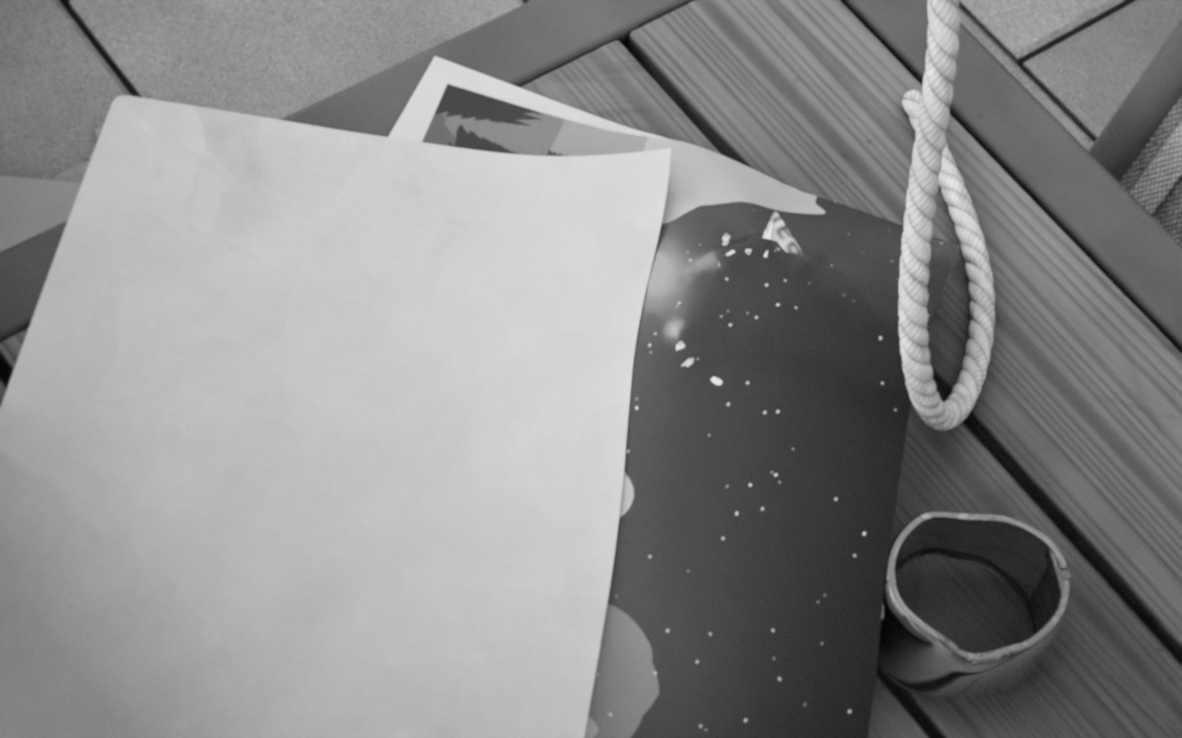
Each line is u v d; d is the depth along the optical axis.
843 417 0.832
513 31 0.978
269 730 0.775
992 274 0.942
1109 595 0.864
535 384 0.868
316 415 0.856
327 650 0.800
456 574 0.826
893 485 0.820
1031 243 0.954
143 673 0.789
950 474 0.884
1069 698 0.837
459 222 0.915
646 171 0.916
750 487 0.833
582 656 0.810
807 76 0.988
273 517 0.830
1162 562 0.875
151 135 0.921
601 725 0.800
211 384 0.859
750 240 0.883
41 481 0.826
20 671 0.785
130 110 0.927
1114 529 0.880
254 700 0.784
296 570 0.819
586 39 0.982
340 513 0.835
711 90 0.976
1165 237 0.966
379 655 0.799
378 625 0.809
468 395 0.868
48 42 1.858
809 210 0.924
